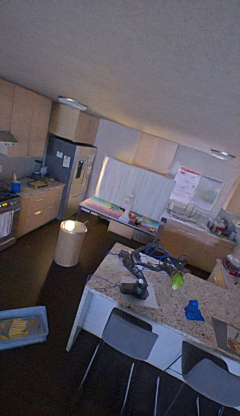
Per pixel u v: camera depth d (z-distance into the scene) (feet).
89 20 1.375
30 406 5.431
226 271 9.522
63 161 13.847
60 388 5.985
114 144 16.122
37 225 12.979
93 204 13.167
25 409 5.349
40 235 12.826
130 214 13.131
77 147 13.288
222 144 6.068
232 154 8.495
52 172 14.319
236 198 13.769
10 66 4.576
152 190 13.466
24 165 12.636
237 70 1.386
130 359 7.392
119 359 7.272
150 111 4.369
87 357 7.005
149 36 1.324
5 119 8.895
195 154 14.699
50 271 10.218
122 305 5.795
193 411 6.484
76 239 10.384
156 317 5.679
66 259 10.732
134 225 12.046
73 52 2.153
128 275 7.016
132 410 6.026
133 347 5.088
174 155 15.112
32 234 12.662
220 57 1.293
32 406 5.443
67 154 13.622
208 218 15.664
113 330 5.147
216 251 14.225
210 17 0.969
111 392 6.280
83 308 6.419
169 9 1.008
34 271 9.891
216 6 0.890
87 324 7.795
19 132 9.909
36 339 6.892
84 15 1.332
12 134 9.557
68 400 5.787
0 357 6.236
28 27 1.868
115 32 1.421
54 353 6.803
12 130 9.470
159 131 9.172
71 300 8.986
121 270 7.154
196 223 15.638
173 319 5.802
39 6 1.410
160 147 14.214
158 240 7.330
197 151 14.608
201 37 1.150
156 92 2.654
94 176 17.350
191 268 14.806
